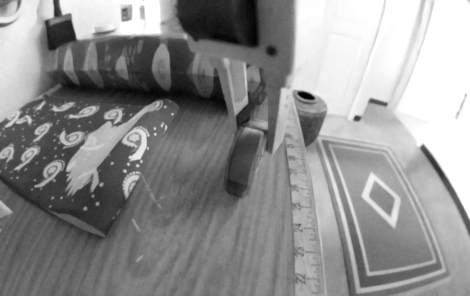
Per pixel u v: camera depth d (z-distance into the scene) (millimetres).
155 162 235
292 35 81
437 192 1323
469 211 974
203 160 245
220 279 140
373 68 1764
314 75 1975
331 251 989
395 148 1826
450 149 1377
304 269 147
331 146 1751
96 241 150
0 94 253
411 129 2229
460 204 1111
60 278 114
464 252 788
